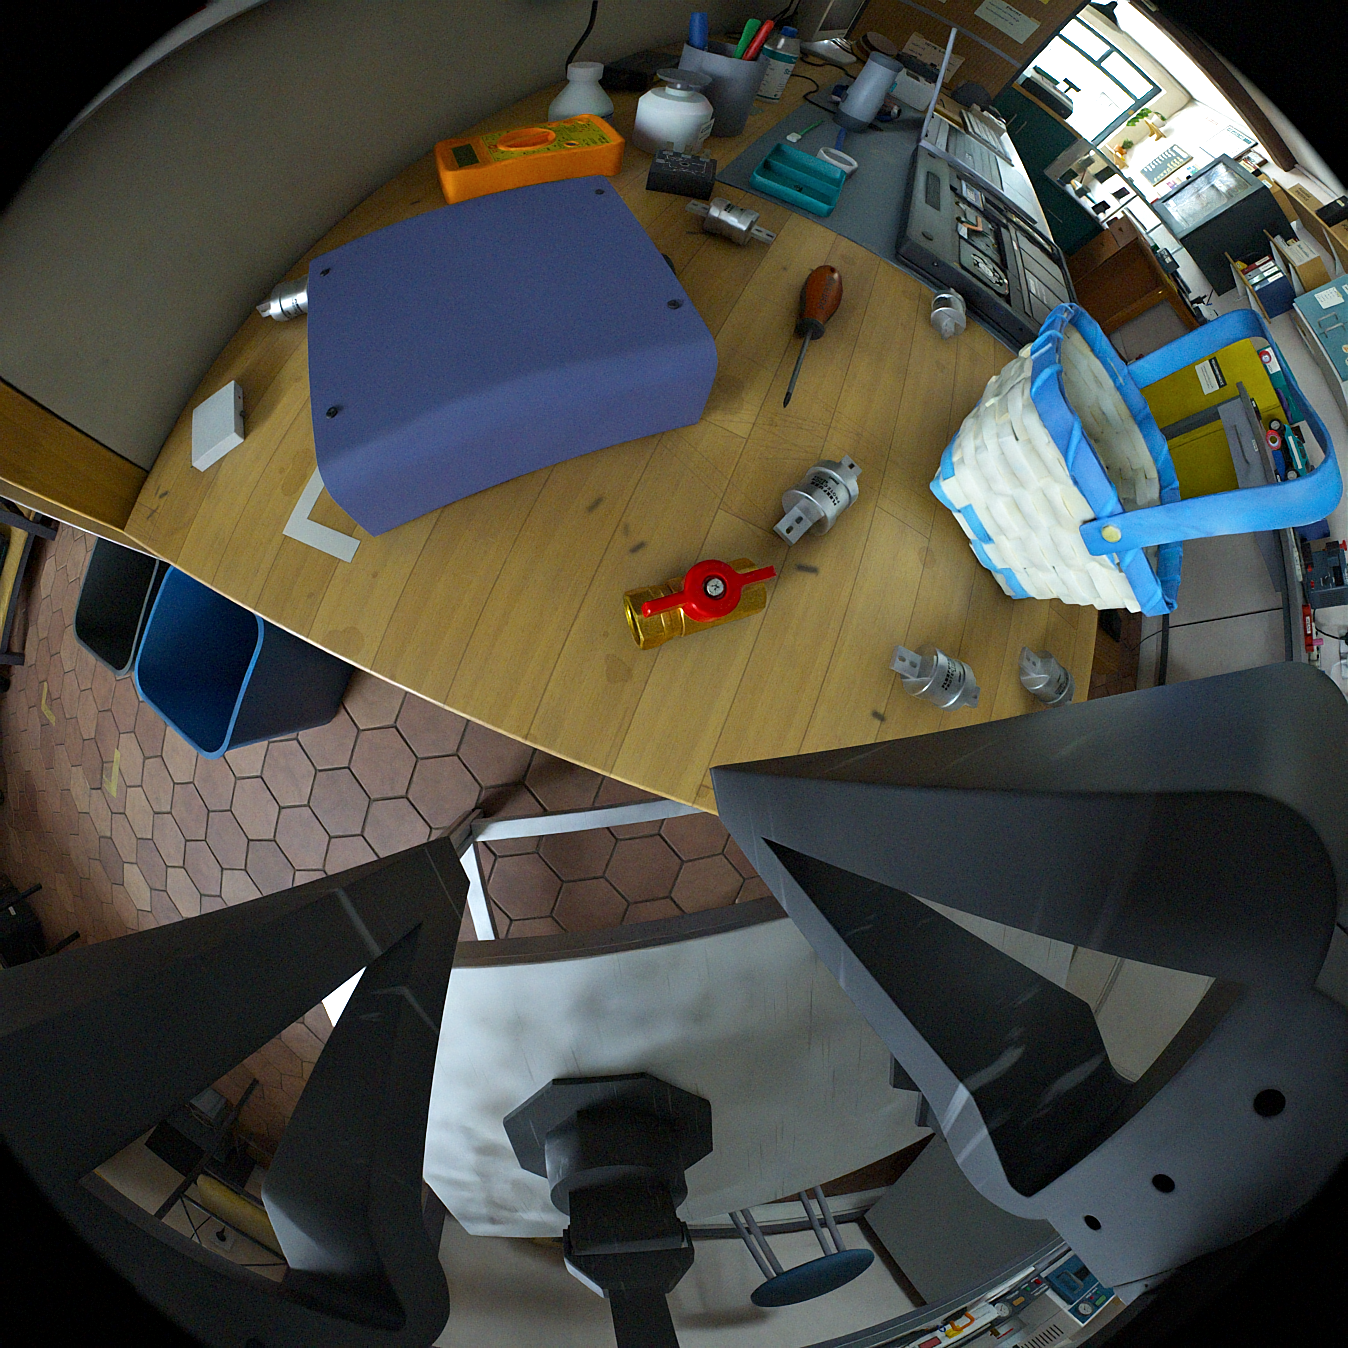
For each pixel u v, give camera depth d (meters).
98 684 0.685
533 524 0.212
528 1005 0.320
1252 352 0.537
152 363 0.119
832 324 0.255
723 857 1.039
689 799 0.221
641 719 0.218
